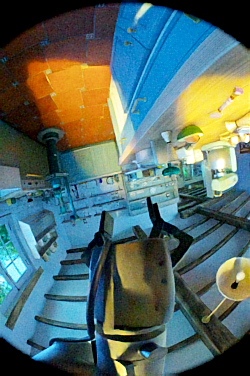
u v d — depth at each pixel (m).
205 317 0.353
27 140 1.076
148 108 0.340
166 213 3.531
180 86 0.118
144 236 2.608
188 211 3.323
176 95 0.140
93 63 0.455
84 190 3.031
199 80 0.082
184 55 0.078
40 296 0.903
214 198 3.551
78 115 1.230
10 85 0.236
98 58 0.409
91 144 2.490
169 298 0.060
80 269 1.965
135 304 0.063
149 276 0.080
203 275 1.111
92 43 0.232
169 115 0.220
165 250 0.095
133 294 0.071
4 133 0.593
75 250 2.667
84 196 3.044
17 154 0.875
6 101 0.357
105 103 1.127
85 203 3.088
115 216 3.260
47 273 1.450
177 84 0.121
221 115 0.183
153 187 3.302
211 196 3.751
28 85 0.379
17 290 0.600
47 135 1.294
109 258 0.109
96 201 3.135
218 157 0.527
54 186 1.473
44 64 0.265
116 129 1.005
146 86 0.280
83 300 1.084
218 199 3.593
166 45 0.083
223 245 1.468
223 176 0.561
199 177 10.001
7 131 0.636
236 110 0.130
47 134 1.292
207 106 0.157
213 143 0.510
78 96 0.852
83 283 1.537
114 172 2.542
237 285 0.235
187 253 1.793
